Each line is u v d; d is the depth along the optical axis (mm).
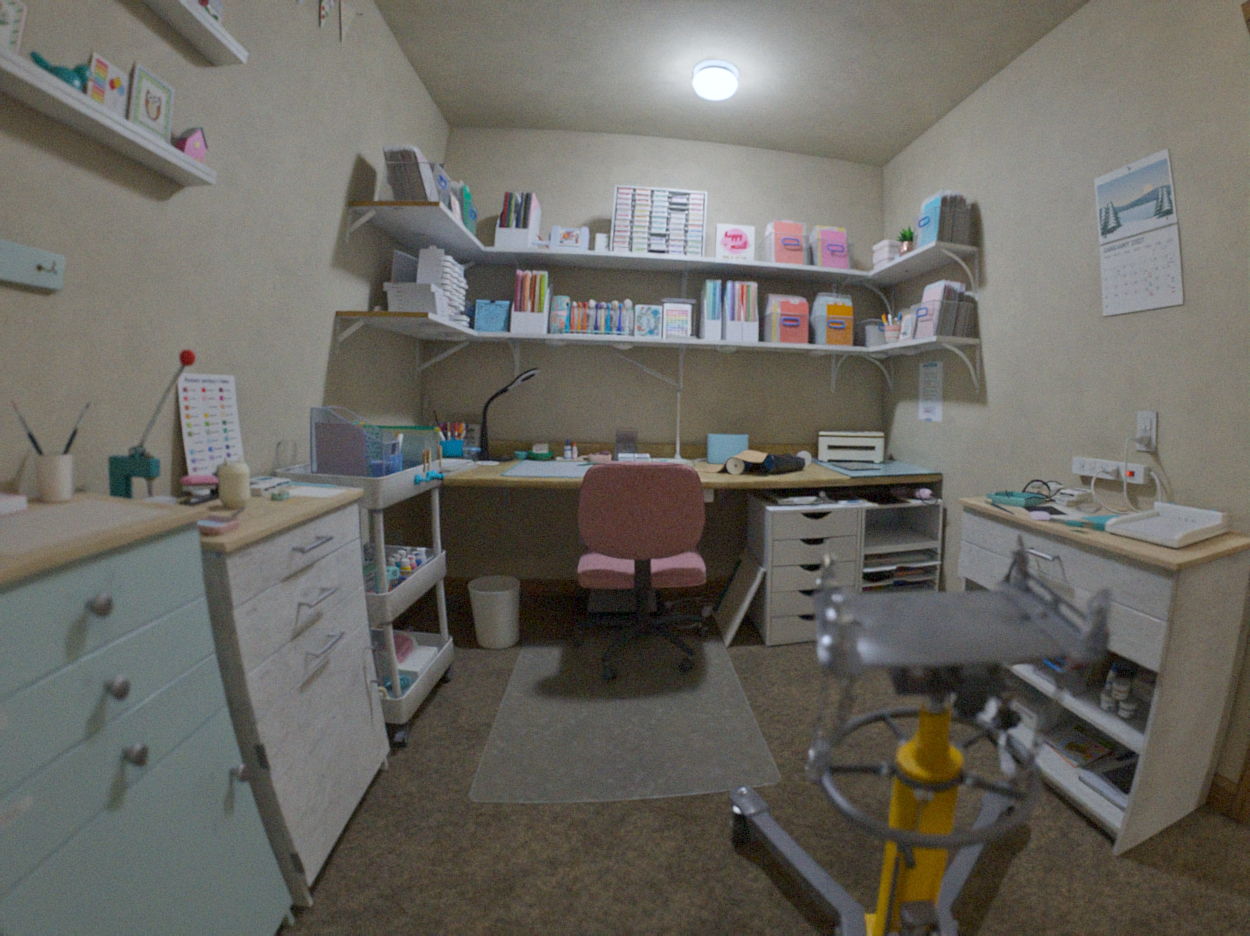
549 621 2257
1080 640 608
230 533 667
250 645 654
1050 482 1676
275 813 612
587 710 1579
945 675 645
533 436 2572
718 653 2081
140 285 690
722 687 1806
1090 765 1154
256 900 478
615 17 1734
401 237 1978
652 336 2482
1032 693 1440
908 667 647
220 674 607
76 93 413
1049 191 1779
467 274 2491
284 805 629
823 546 2233
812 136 2750
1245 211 1065
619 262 2560
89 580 359
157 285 739
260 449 1139
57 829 218
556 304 2446
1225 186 1114
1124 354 1473
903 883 652
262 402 1151
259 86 967
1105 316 1547
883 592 2374
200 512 582
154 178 686
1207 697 950
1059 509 1442
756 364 2886
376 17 1479
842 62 2047
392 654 1240
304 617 841
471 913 724
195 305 867
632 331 2546
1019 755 705
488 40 1785
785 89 2280
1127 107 1403
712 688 1795
